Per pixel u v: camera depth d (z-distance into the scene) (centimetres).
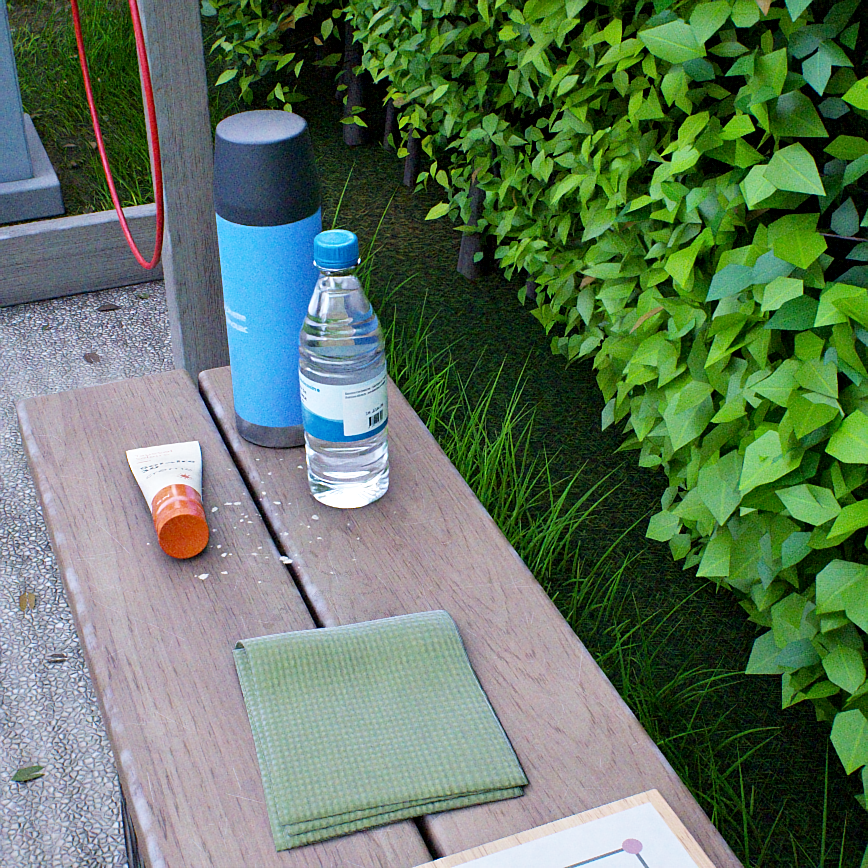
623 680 161.9
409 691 100.4
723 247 145.1
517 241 234.6
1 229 240.1
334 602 109.4
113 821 150.8
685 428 144.9
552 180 232.2
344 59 314.5
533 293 243.2
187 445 126.6
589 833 89.2
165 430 129.3
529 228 189.3
